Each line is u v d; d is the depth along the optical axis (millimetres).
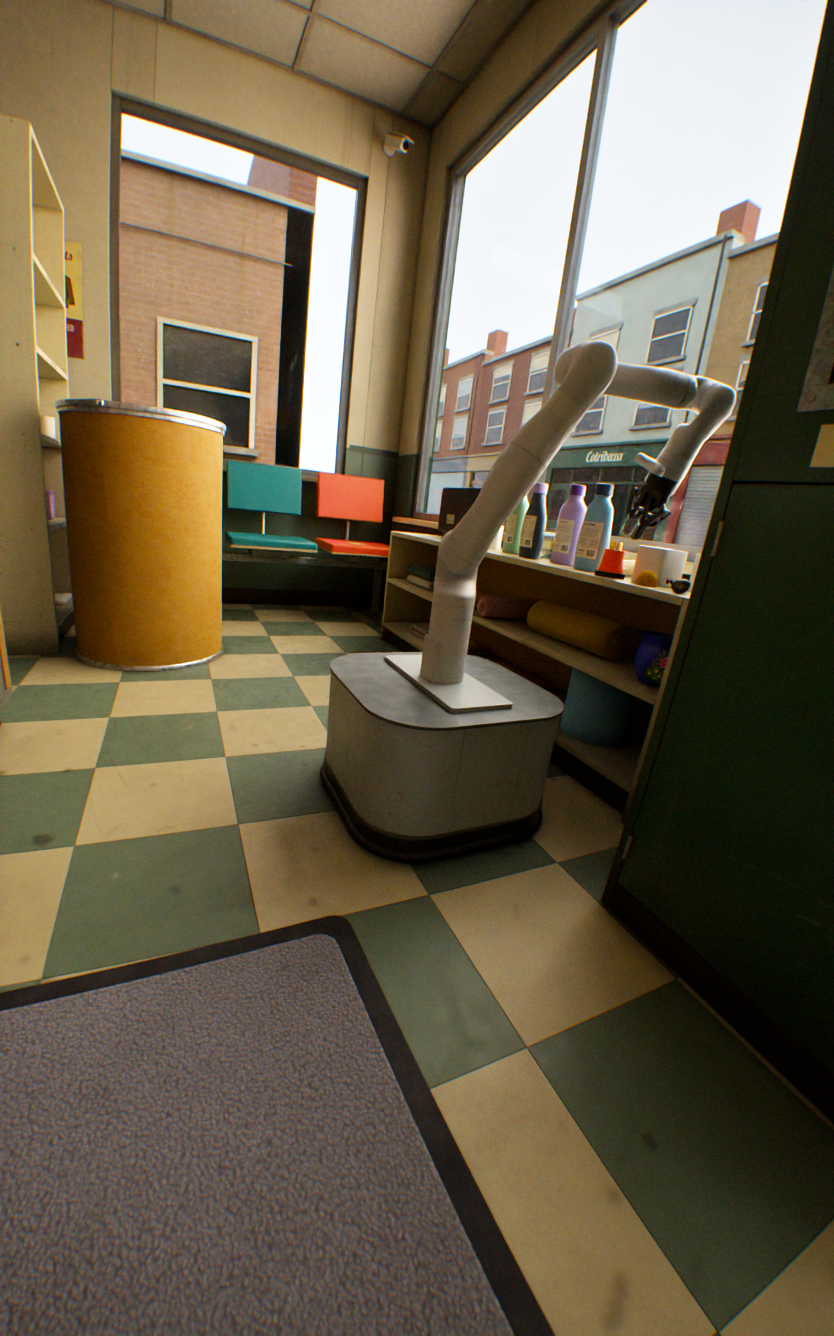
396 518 3025
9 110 1921
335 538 3206
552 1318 395
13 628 1777
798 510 607
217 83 2186
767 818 655
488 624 1712
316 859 962
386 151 2567
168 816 1029
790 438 610
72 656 1865
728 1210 482
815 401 579
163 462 1625
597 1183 502
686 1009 724
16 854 861
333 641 2497
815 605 595
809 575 599
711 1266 435
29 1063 538
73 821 971
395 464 3205
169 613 1792
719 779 717
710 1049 663
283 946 752
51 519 2031
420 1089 580
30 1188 429
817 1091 590
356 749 1009
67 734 1298
